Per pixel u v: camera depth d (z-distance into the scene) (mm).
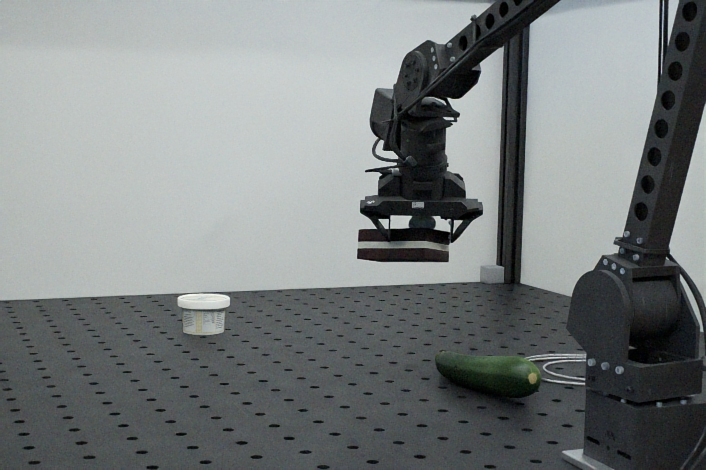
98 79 2004
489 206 2345
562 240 2195
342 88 2189
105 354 1540
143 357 1525
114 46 2009
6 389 1333
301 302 2030
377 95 1404
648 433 1006
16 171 1966
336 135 2194
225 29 2085
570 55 2155
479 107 2312
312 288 2274
